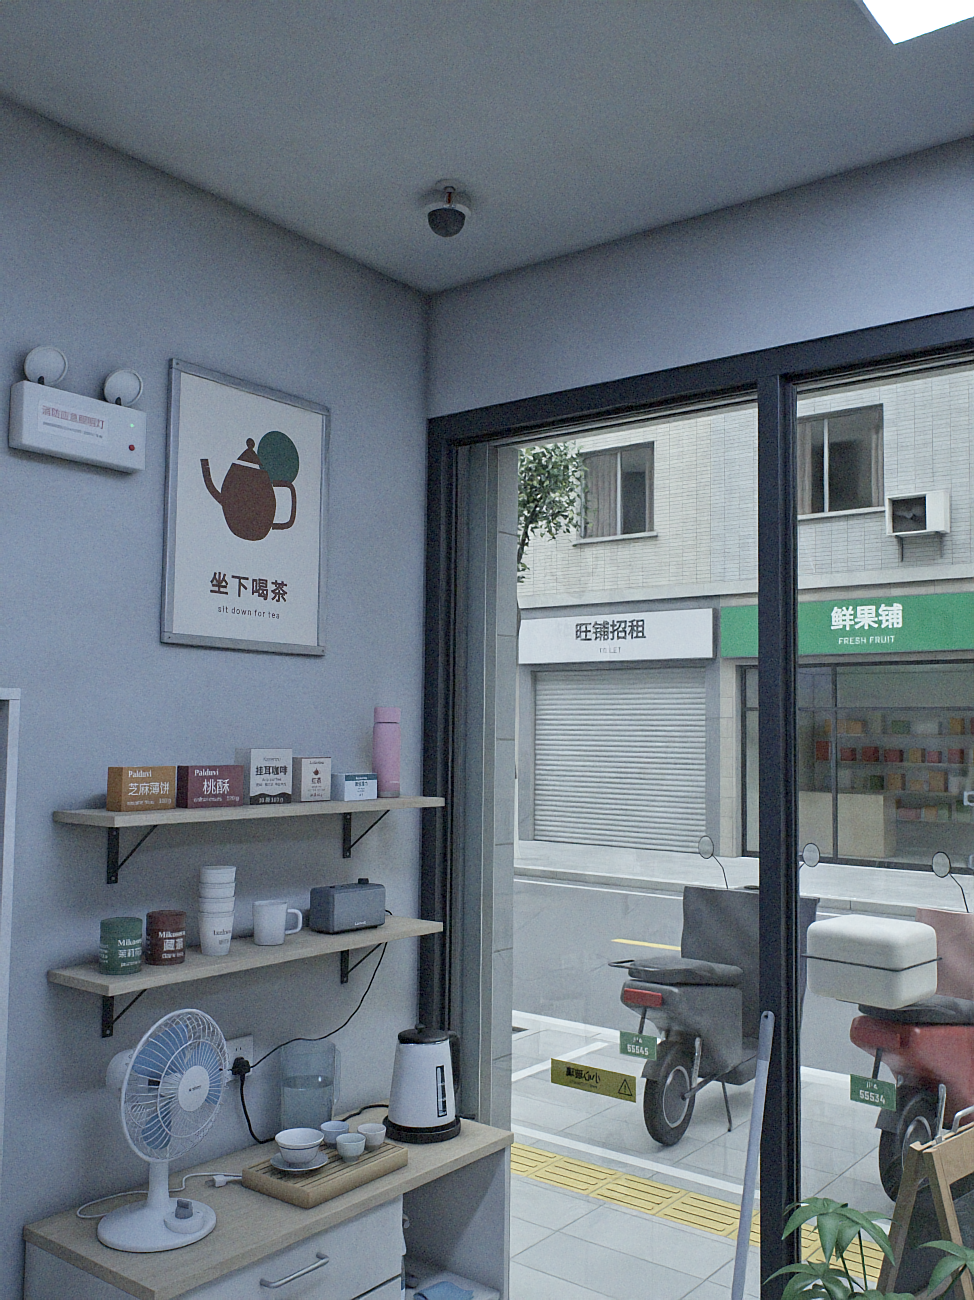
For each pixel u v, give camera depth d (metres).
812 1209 2.005
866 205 2.406
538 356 2.905
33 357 2.174
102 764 2.311
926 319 2.326
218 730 2.542
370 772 2.915
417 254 2.884
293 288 2.758
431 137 2.316
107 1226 2.105
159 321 2.452
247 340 2.641
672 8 1.895
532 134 2.299
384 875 2.943
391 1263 2.365
